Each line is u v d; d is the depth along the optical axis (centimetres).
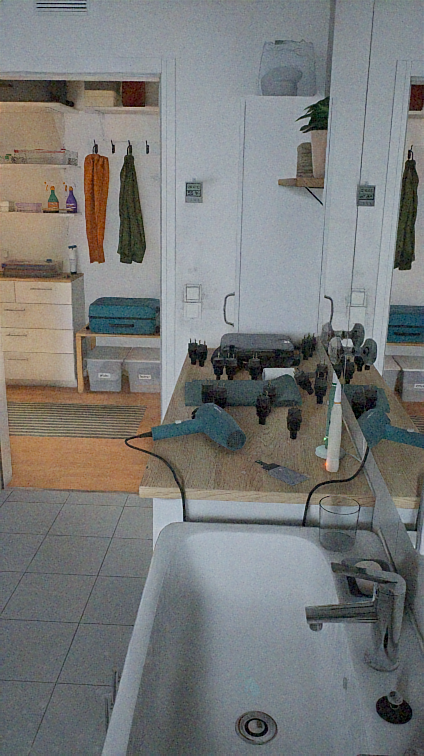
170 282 303.5
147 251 512.4
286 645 122.5
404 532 118.0
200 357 238.6
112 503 328.4
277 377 216.7
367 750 85.0
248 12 271.7
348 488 146.3
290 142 244.7
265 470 154.7
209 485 146.5
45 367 500.0
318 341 264.2
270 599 133.4
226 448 167.0
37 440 405.4
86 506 324.9
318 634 122.7
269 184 249.3
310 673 115.2
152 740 97.5
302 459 161.2
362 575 94.4
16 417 441.9
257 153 246.4
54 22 276.7
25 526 305.2
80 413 451.8
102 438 410.1
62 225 510.3
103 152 491.5
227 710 107.5
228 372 221.1
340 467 157.1
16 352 497.9
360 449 164.0
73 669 216.9
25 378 503.4
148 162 493.6
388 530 130.6
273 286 260.1
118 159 494.1
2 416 335.4
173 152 287.3
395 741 85.0
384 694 92.8
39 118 488.9
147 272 517.0
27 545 289.4
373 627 96.7
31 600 251.8
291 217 252.3
